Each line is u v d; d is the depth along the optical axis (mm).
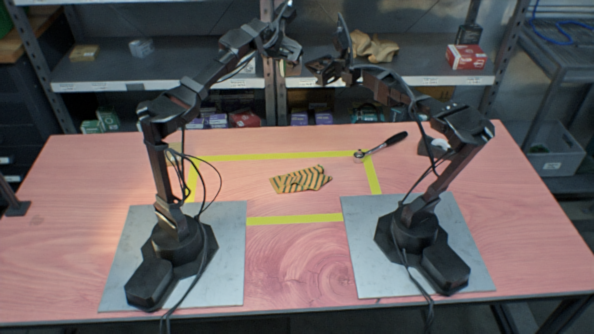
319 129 1592
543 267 1133
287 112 2111
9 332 1761
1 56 1493
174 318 1076
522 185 1370
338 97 2362
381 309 1099
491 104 1768
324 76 1108
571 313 1192
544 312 1824
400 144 1526
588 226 2190
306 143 1529
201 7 1987
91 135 1564
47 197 1326
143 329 1779
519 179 1391
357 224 1234
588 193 2380
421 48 1849
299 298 1066
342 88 2326
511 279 1106
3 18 1595
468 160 903
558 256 1160
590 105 2448
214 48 1845
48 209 1288
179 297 1055
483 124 857
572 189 2149
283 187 1348
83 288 1084
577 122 2529
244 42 973
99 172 1413
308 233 1222
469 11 1893
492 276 1113
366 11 2030
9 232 1220
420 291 1058
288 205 1303
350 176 1400
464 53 1697
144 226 1226
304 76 1665
